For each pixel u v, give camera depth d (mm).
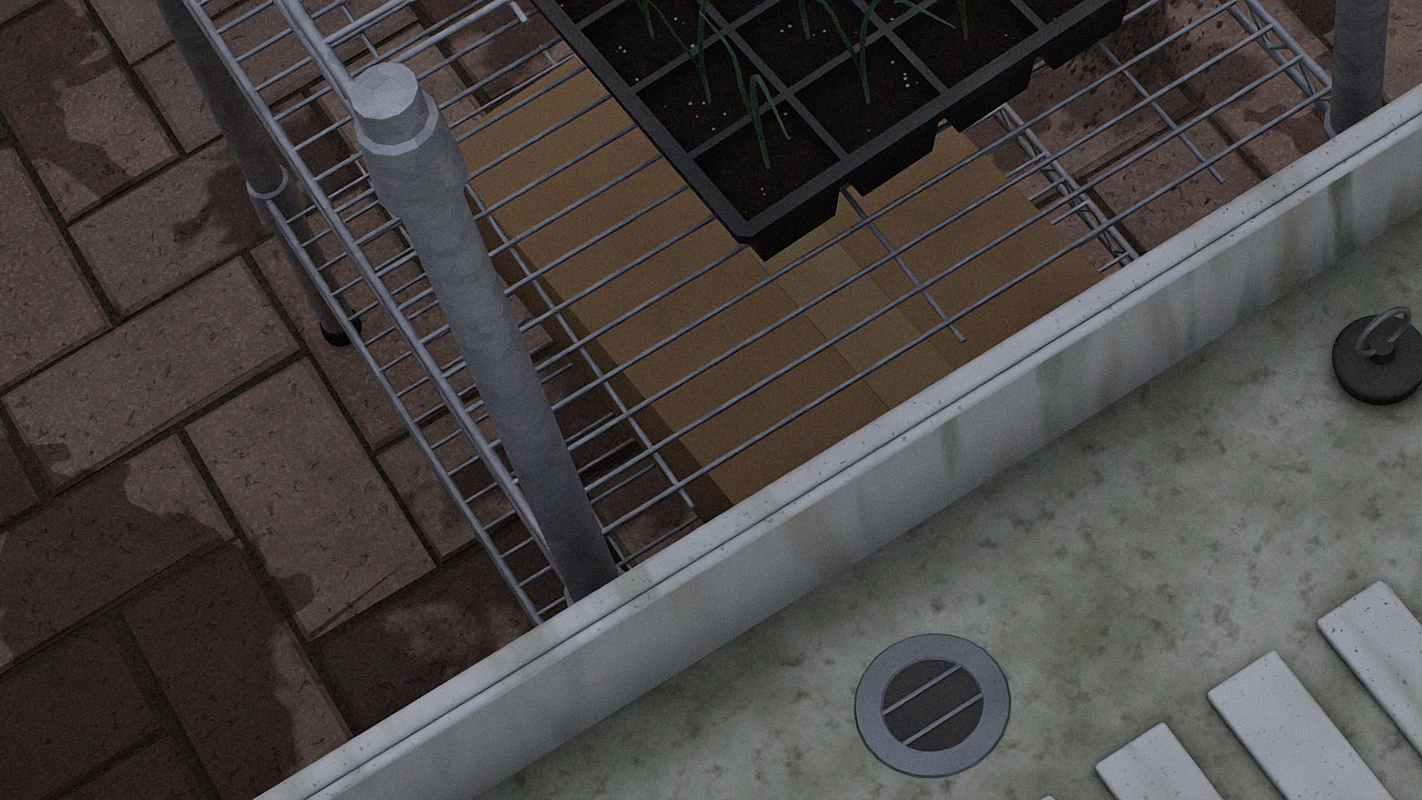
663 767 1161
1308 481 1181
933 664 1165
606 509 2041
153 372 2158
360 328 2146
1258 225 1167
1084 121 2144
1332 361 1197
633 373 1716
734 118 1400
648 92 1413
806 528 1148
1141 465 1196
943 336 1696
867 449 1142
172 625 2046
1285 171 1177
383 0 2303
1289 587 1158
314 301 2094
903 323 1704
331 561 2053
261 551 2066
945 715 1153
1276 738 1122
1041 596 1174
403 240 2187
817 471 1140
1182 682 1145
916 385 1682
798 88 1395
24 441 2147
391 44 2280
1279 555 1166
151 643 2042
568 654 1119
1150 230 2088
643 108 1403
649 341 1725
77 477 2122
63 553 2091
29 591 2079
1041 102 2159
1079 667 1155
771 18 1427
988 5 1411
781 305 1724
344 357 2138
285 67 2284
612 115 1813
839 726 1158
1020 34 1400
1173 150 2119
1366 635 1137
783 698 1168
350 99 990
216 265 2203
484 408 2097
